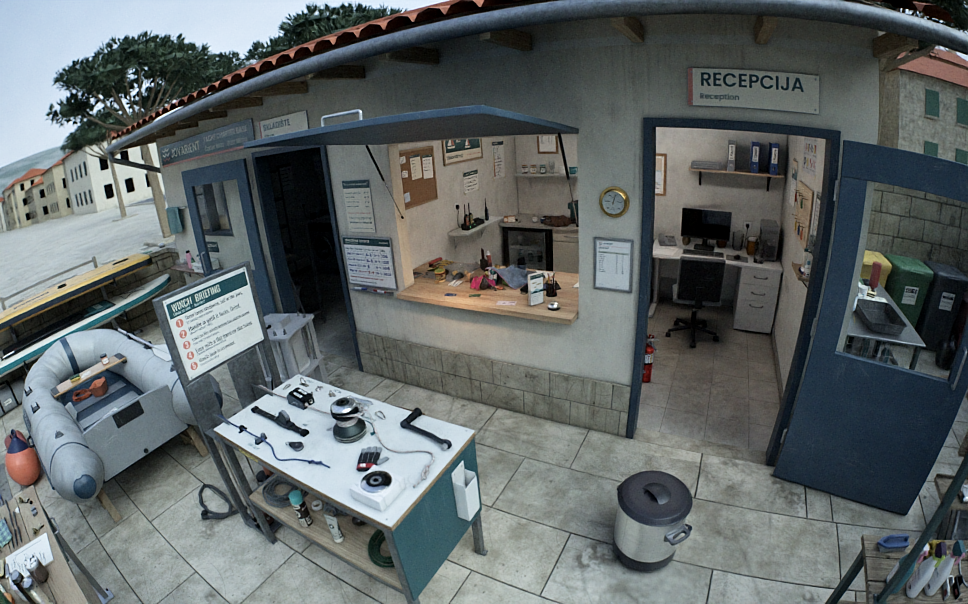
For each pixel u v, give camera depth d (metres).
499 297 3.229
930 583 0.935
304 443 1.913
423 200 3.986
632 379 2.866
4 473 2.529
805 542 1.980
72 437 2.111
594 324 2.883
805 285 2.695
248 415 2.123
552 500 2.596
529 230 5.255
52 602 0.912
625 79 2.217
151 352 3.126
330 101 3.205
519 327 3.171
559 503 2.568
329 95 3.188
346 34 2.375
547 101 2.471
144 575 1.983
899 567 0.967
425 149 3.896
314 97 3.264
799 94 1.800
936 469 2.106
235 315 2.274
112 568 1.973
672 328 4.348
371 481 1.593
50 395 2.580
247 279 2.317
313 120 3.357
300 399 2.150
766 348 3.969
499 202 5.311
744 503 2.346
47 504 2.343
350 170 3.365
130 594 1.833
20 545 1.119
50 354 3.090
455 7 2.015
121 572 1.963
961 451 0.783
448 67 2.665
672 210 4.867
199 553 2.206
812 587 1.711
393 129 1.940
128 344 3.307
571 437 3.128
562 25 2.246
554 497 2.617
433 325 3.552
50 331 3.922
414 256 4.004
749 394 3.339
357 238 3.588
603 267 2.701
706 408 3.252
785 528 2.106
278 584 2.065
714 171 4.217
